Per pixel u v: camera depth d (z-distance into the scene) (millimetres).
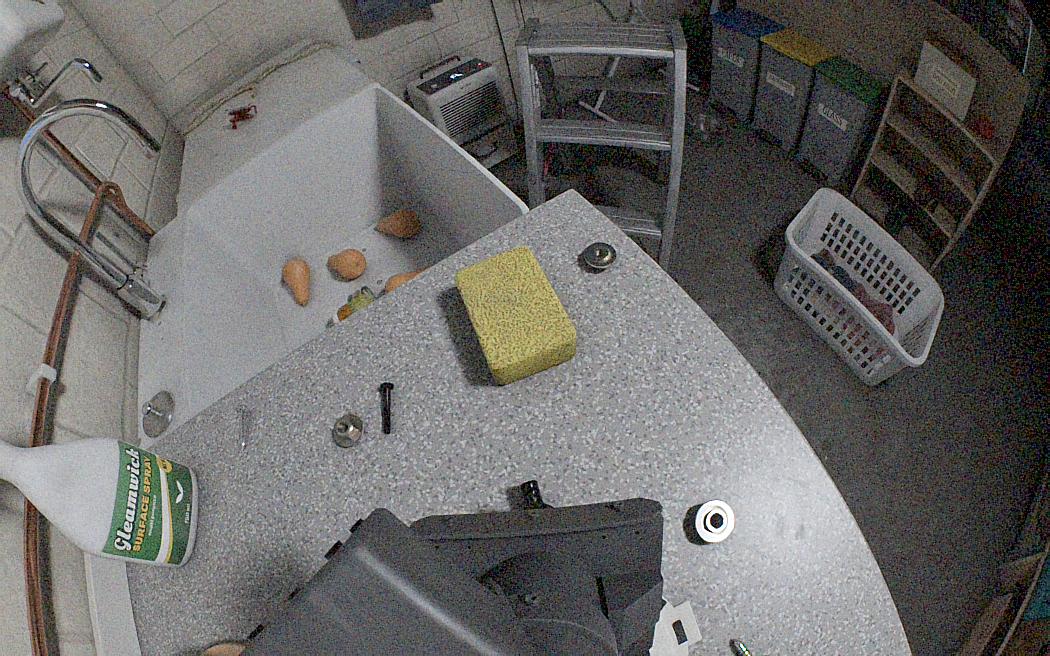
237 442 378
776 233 1141
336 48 1052
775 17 1007
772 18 1027
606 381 287
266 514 331
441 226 909
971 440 494
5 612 199
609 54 767
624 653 155
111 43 912
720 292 1143
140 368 565
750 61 1135
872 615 127
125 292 548
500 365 286
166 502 318
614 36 762
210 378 560
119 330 574
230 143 885
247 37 1133
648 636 152
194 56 1101
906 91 583
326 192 879
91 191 632
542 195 1143
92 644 265
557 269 345
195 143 1009
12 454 201
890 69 607
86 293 527
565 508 169
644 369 280
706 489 226
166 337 573
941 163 510
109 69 882
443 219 869
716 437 238
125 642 291
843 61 789
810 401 882
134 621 319
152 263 713
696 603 196
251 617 290
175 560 316
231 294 774
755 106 1284
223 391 574
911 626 410
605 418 275
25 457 211
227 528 337
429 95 1360
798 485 199
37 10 285
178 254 682
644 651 152
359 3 1083
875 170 956
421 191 924
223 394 570
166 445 412
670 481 239
